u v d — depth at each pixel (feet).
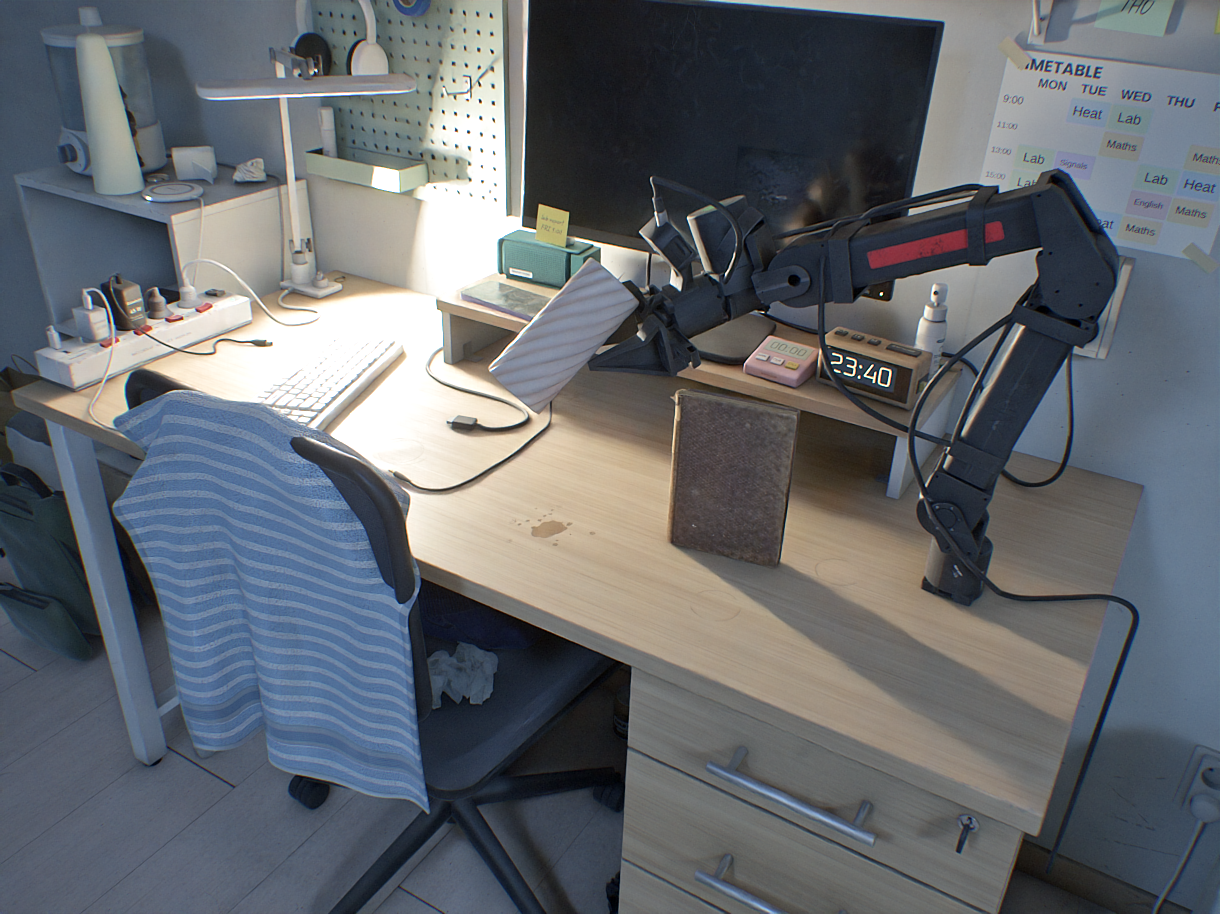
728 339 4.574
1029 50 3.942
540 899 5.274
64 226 6.353
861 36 3.854
